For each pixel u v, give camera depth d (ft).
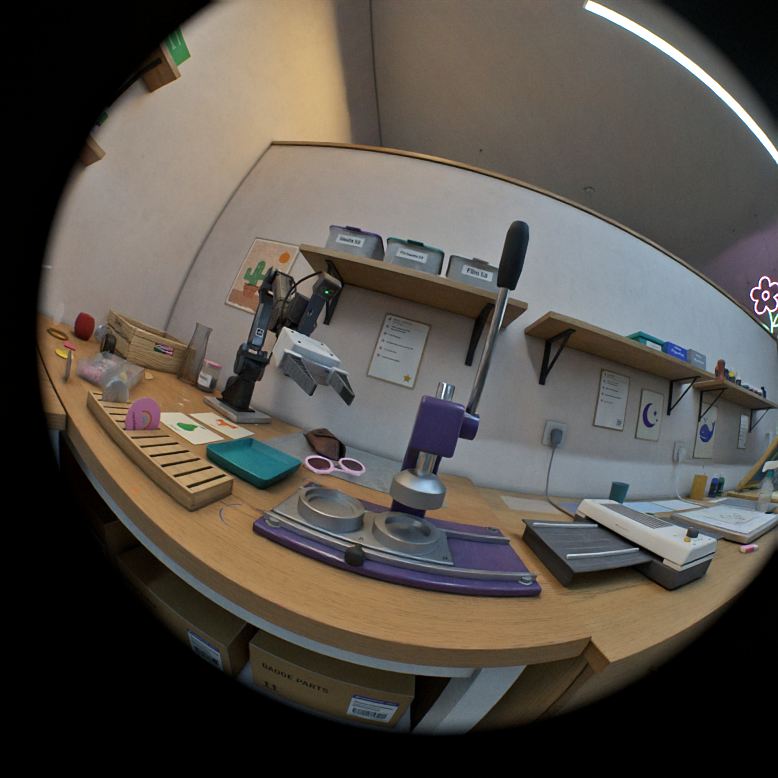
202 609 0.770
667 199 6.460
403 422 2.699
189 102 1.586
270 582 0.461
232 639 0.671
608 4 1.955
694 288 3.550
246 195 3.254
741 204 4.615
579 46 3.371
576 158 6.762
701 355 2.505
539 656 0.383
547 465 2.685
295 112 3.679
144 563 0.746
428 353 2.894
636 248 3.565
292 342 1.295
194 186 2.417
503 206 3.469
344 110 5.193
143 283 2.085
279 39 2.150
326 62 3.537
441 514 1.448
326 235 3.152
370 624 0.440
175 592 0.737
